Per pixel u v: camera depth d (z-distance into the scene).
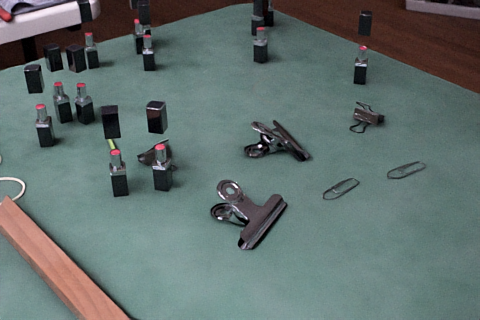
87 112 0.772
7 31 0.996
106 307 0.503
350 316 0.512
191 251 0.581
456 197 0.642
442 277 0.547
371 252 0.575
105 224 0.616
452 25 2.908
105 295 0.514
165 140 0.679
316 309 0.519
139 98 0.834
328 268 0.559
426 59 2.604
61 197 0.654
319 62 0.918
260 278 0.550
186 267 0.563
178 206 0.638
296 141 0.716
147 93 0.846
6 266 0.568
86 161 0.710
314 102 0.816
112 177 0.638
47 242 0.570
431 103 0.809
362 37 2.810
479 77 2.458
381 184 0.663
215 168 0.694
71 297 0.513
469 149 0.716
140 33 0.936
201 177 0.680
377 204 0.635
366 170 0.685
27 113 0.806
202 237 0.597
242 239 0.591
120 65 0.922
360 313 0.514
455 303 0.521
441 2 3.064
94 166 0.701
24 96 0.845
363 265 0.561
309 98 0.826
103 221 0.620
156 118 0.611
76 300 0.510
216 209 0.628
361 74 0.848
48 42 2.826
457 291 0.533
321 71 0.893
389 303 0.523
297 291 0.536
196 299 0.530
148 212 0.630
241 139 0.743
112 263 0.569
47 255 0.556
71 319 0.514
